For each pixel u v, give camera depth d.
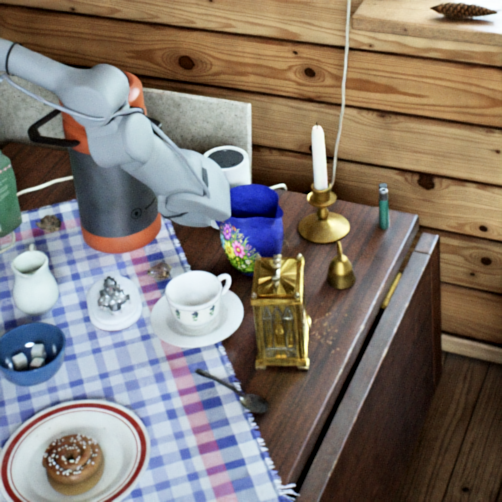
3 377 1.770
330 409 1.723
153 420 1.702
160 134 1.736
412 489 2.506
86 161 1.947
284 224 2.057
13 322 1.907
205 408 1.712
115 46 2.812
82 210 2.017
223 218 1.842
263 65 2.664
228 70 2.710
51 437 1.686
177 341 1.809
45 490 1.609
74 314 1.909
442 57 2.470
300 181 2.778
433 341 2.101
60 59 2.902
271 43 2.630
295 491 1.684
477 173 2.570
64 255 2.040
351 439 1.710
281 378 1.749
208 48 2.704
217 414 1.700
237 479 1.601
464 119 2.520
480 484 2.503
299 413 1.689
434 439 2.611
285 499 1.589
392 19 2.284
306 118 2.685
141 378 1.774
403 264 2.770
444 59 2.490
